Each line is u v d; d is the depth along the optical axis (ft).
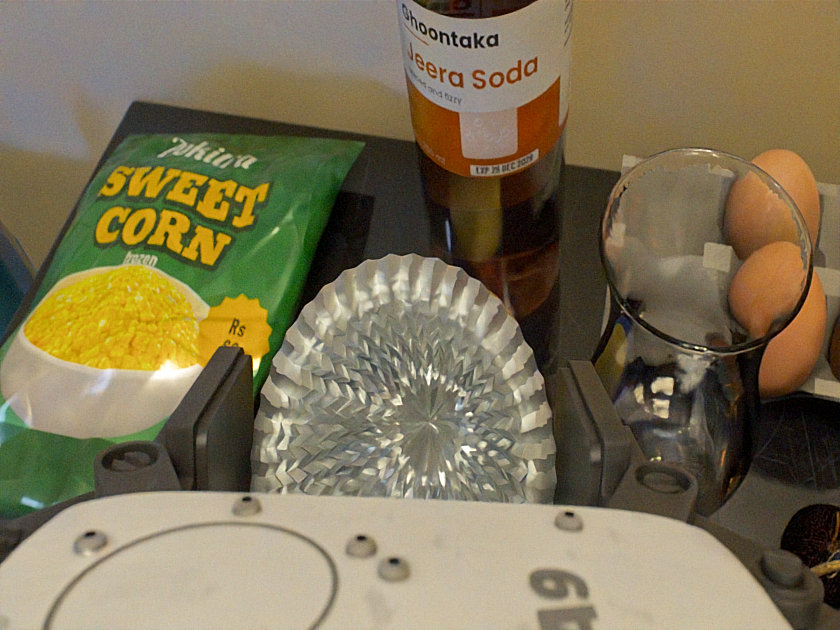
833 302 1.154
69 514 0.337
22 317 1.451
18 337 1.247
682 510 0.409
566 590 0.284
